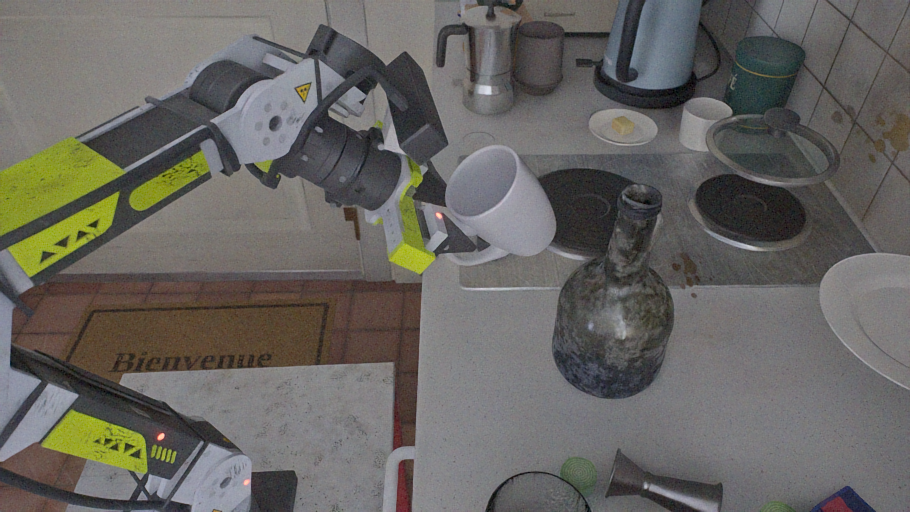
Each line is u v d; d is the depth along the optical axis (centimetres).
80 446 43.7
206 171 42.5
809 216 87.5
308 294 202.3
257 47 49.5
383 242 194.9
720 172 96.1
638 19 98.1
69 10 148.2
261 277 204.9
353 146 52.9
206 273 203.2
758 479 59.8
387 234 53.3
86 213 37.1
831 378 68.5
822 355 70.8
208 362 181.3
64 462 158.8
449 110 110.0
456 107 110.8
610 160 98.3
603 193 90.0
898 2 79.9
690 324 74.1
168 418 55.2
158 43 153.4
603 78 114.9
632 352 60.0
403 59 55.5
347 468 74.0
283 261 201.3
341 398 81.1
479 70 104.0
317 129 49.7
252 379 83.2
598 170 94.2
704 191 90.6
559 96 113.9
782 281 78.9
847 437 63.2
